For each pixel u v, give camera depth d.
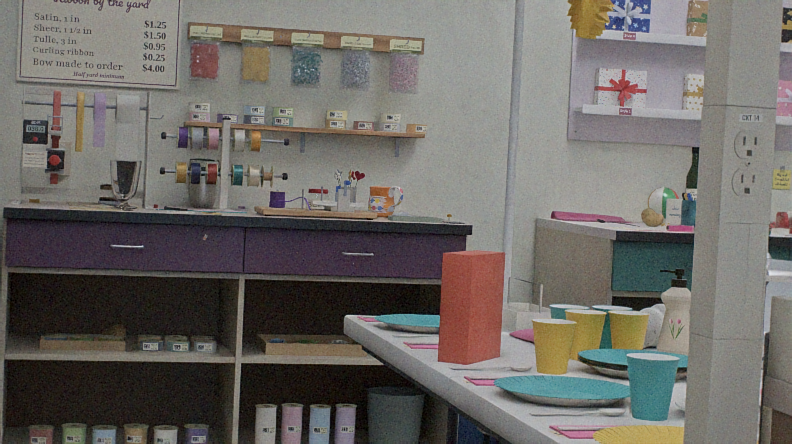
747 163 1.503
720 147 1.504
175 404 5.203
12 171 5.042
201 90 5.177
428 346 2.865
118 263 4.583
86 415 5.133
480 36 5.404
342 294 5.323
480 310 2.689
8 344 4.754
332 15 5.272
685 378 2.619
